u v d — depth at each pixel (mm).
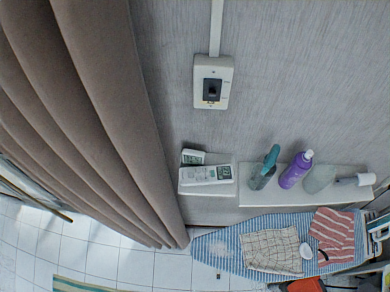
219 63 369
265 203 670
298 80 420
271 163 507
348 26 279
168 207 625
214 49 361
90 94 192
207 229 1750
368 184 663
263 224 970
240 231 955
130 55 230
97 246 1638
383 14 224
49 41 158
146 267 1578
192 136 628
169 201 616
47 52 162
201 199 1111
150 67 418
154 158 413
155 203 508
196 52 384
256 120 550
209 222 1586
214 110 527
